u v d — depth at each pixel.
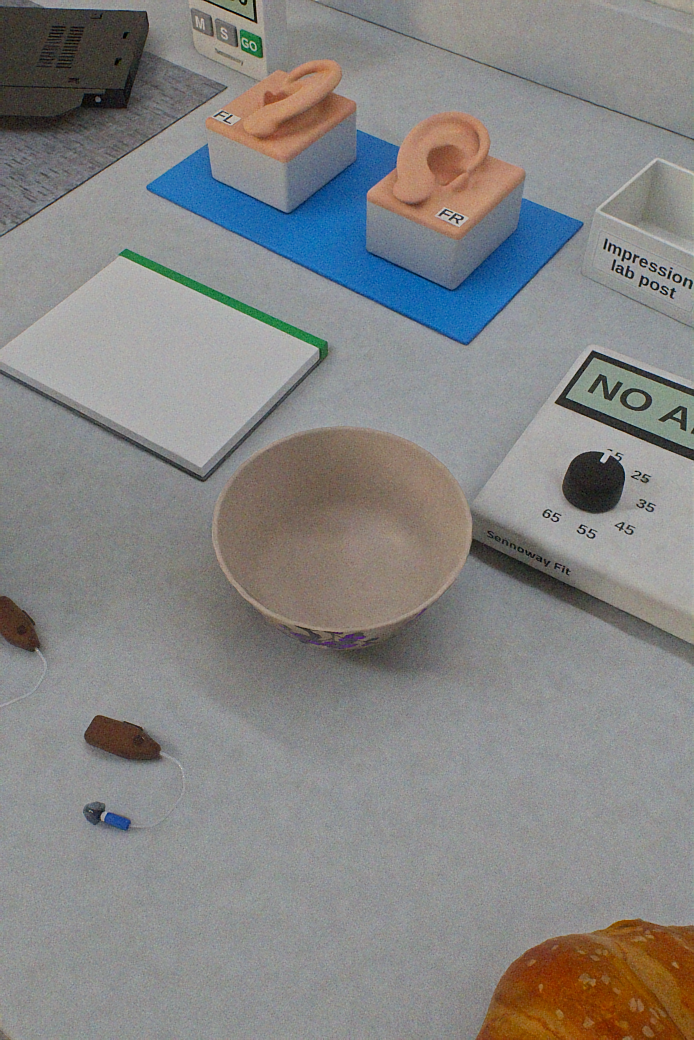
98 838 0.357
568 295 0.534
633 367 0.463
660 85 0.609
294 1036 0.320
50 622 0.411
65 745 0.379
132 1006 0.325
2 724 0.384
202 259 0.552
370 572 0.416
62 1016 0.323
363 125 0.630
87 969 0.332
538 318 0.524
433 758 0.375
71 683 0.394
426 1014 0.324
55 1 0.721
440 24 0.672
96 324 0.507
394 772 0.372
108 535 0.438
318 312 0.526
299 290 0.537
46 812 0.363
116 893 0.346
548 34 0.631
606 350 0.472
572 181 0.595
